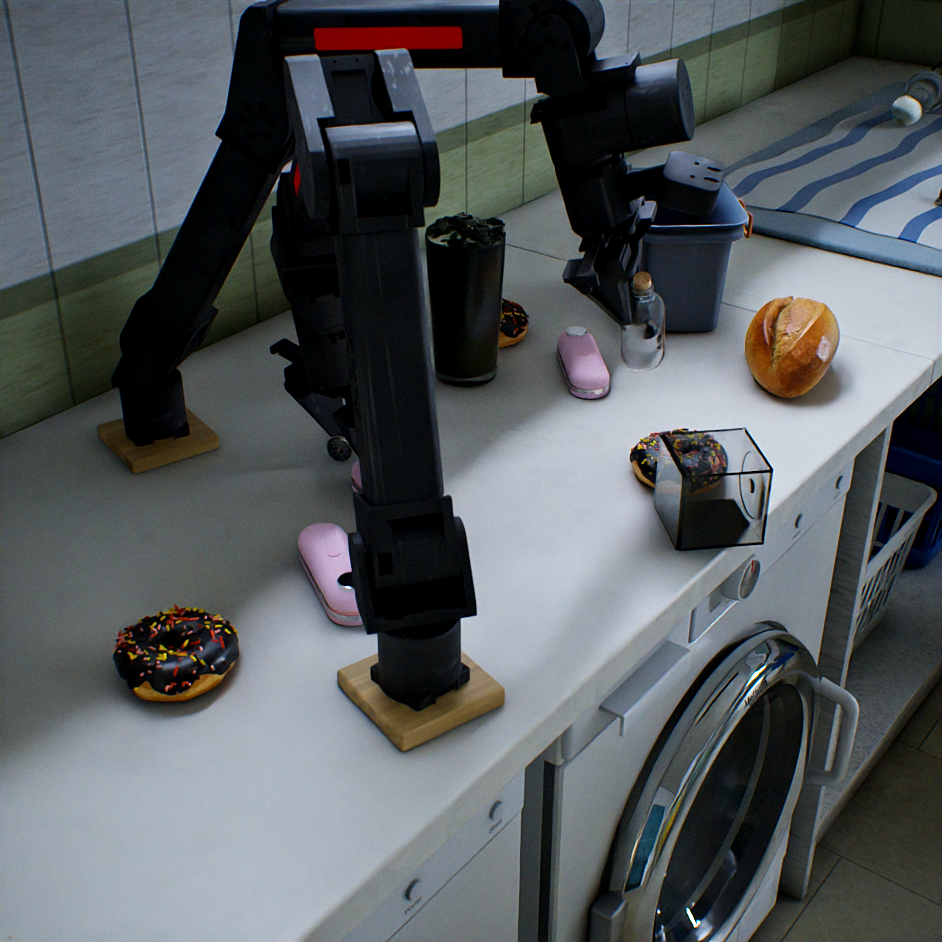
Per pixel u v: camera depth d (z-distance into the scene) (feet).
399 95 2.894
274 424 4.440
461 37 3.318
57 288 4.368
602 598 3.571
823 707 5.831
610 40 6.525
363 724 3.139
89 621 3.497
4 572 3.696
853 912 6.352
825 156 6.836
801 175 6.560
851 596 5.496
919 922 6.298
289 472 4.164
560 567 3.699
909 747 7.345
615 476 4.129
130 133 4.404
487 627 3.463
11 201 4.126
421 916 3.409
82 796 2.939
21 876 2.740
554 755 3.821
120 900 2.683
